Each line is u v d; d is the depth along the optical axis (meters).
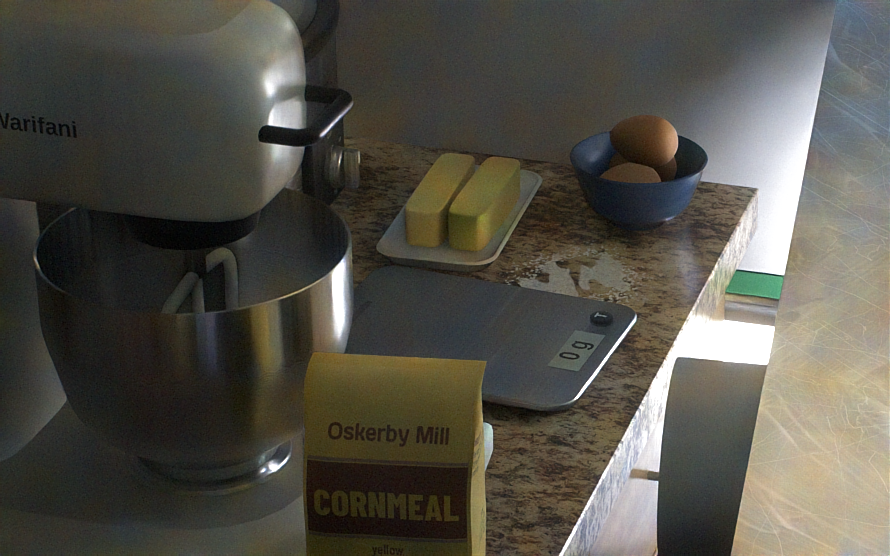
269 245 1.683
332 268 1.650
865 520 0.963
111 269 1.664
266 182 1.508
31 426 1.665
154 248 1.678
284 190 1.657
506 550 1.623
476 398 1.460
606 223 2.070
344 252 1.622
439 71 2.230
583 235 2.048
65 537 1.566
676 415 1.173
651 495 1.999
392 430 1.460
